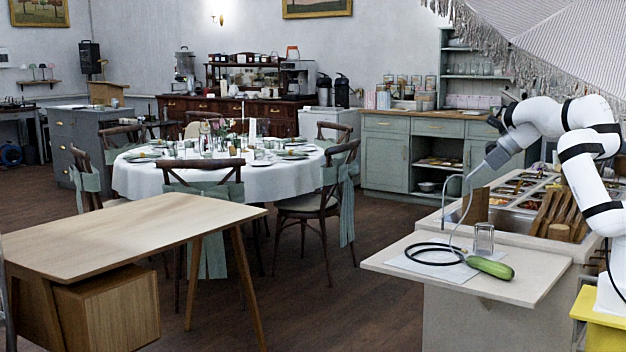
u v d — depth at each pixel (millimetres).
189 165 3043
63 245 2135
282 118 6159
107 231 2296
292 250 4275
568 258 1858
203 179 3339
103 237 2222
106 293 1943
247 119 4905
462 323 2207
